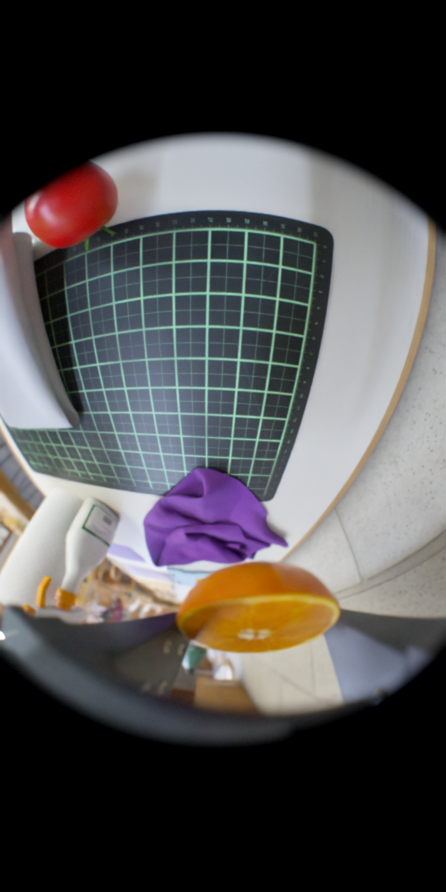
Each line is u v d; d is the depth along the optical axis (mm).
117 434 182
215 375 142
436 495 90
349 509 221
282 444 180
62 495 259
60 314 104
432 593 59
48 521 213
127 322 116
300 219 64
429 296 70
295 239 74
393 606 93
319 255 78
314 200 51
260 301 106
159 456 197
